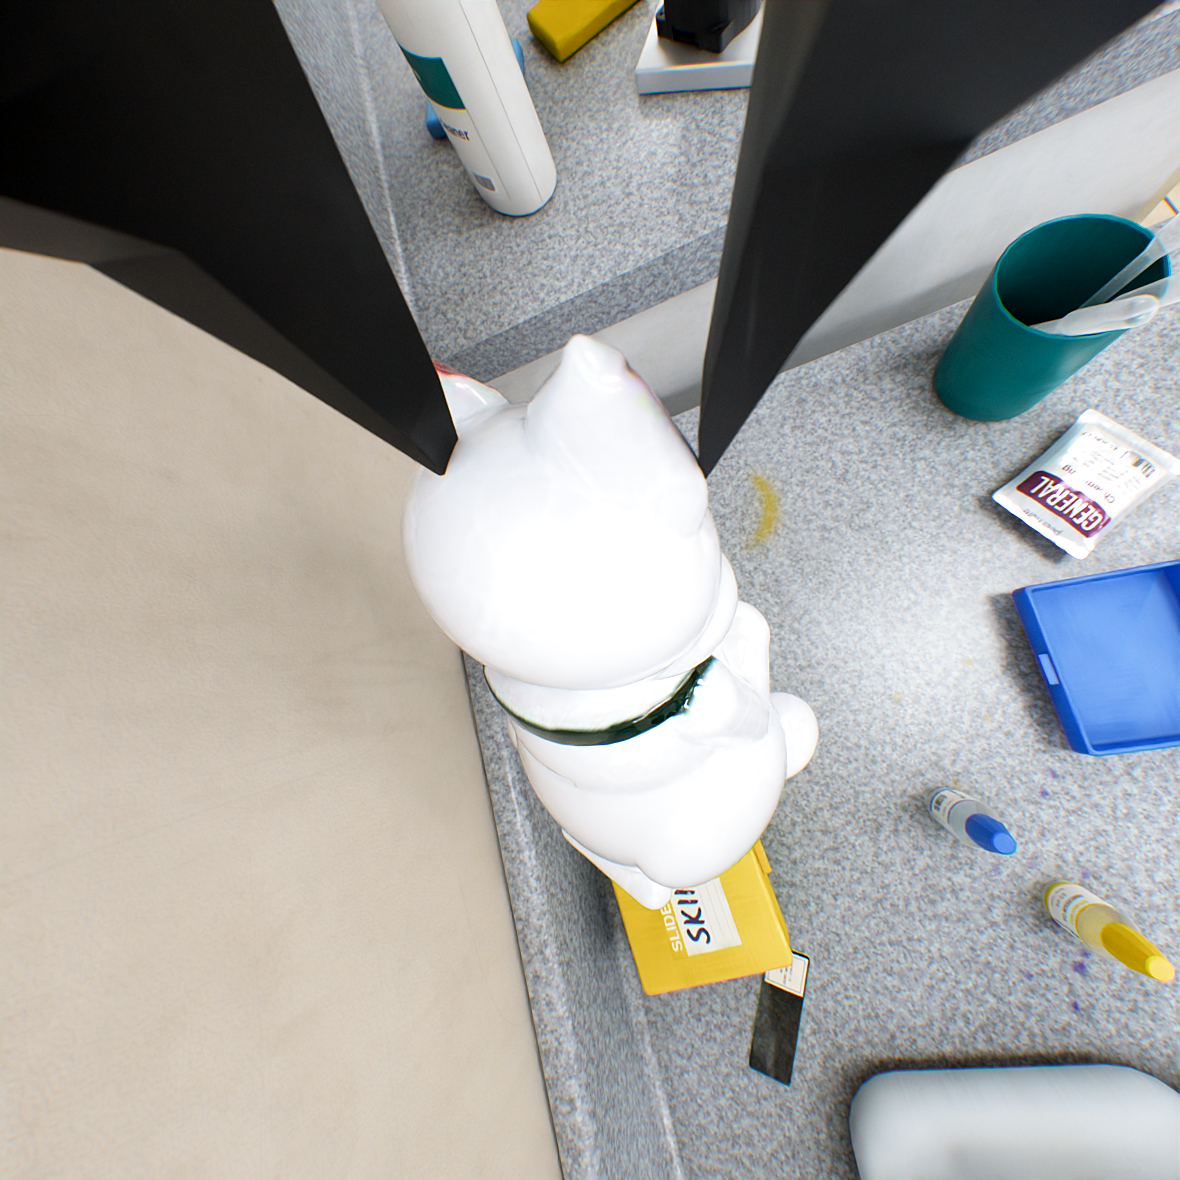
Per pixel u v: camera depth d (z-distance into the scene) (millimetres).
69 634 133
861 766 329
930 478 351
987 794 307
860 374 380
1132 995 271
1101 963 277
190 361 198
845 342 466
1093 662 296
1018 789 303
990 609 325
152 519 164
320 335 78
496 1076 229
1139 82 286
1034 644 301
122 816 131
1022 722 309
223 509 190
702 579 102
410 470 338
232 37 66
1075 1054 273
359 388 84
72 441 149
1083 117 303
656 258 314
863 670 340
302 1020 157
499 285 345
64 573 136
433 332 354
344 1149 156
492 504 98
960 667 324
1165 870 277
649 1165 292
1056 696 292
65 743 125
